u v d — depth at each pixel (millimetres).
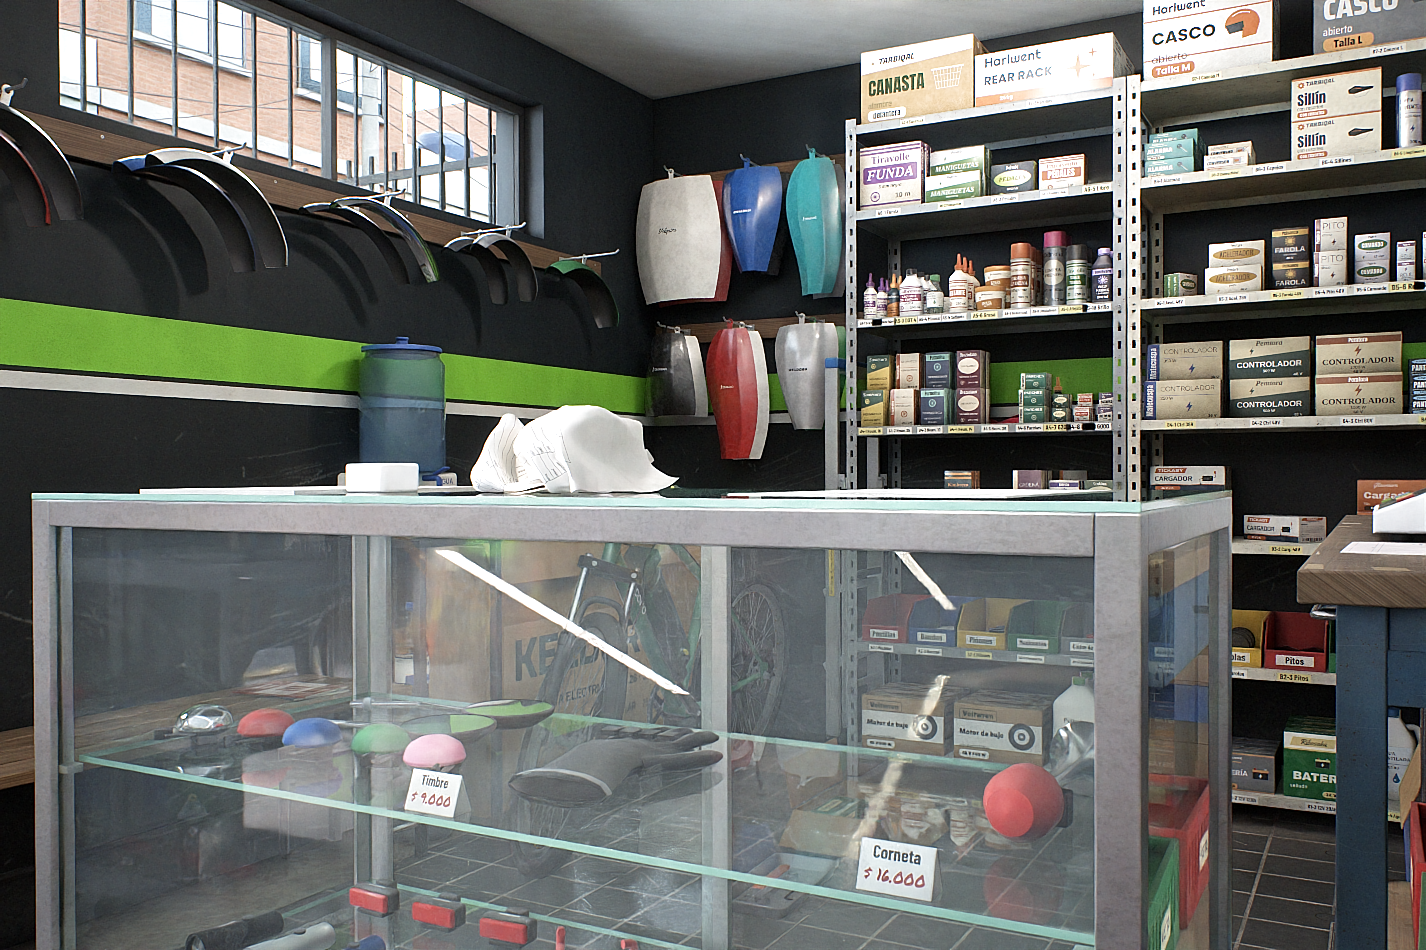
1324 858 3026
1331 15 3198
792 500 760
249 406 3010
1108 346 3851
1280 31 3600
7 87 2284
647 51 4131
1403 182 3444
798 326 4167
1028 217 3918
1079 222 3883
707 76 4394
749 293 4472
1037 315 3558
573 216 4210
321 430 3213
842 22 3871
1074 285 3528
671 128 4627
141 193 2748
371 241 3372
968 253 4068
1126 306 3455
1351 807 1062
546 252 4040
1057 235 3627
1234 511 3675
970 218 3930
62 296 2584
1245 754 3317
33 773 2139
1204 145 3587
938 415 3730
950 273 4099
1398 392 3129
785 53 4156
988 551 700
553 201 4109
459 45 3691
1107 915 669
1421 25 3096
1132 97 3463
